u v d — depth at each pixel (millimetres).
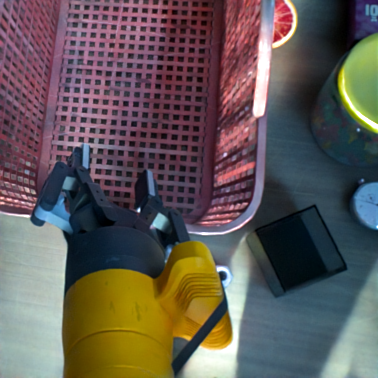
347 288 814
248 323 818
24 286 862
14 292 862
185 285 430
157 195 589
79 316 429
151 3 940
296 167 860
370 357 791
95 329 414
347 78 728
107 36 935
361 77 727
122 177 880
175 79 906
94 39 936
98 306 425
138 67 921
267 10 574
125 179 879
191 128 886
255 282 829
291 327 811
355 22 858
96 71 927
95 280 444
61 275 860
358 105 719
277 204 851
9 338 847
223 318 446
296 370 797
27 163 905
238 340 814
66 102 916
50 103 919
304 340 805
